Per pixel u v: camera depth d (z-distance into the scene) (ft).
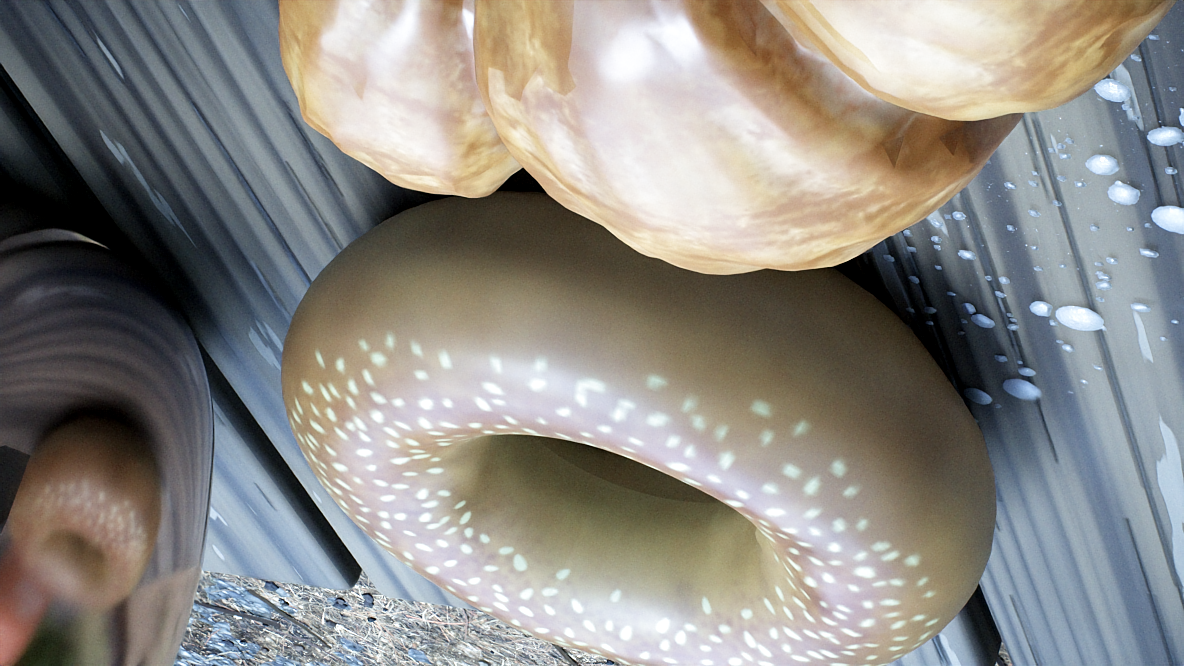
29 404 1.449
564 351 1.299
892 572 1.362
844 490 1.323
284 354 1.434
